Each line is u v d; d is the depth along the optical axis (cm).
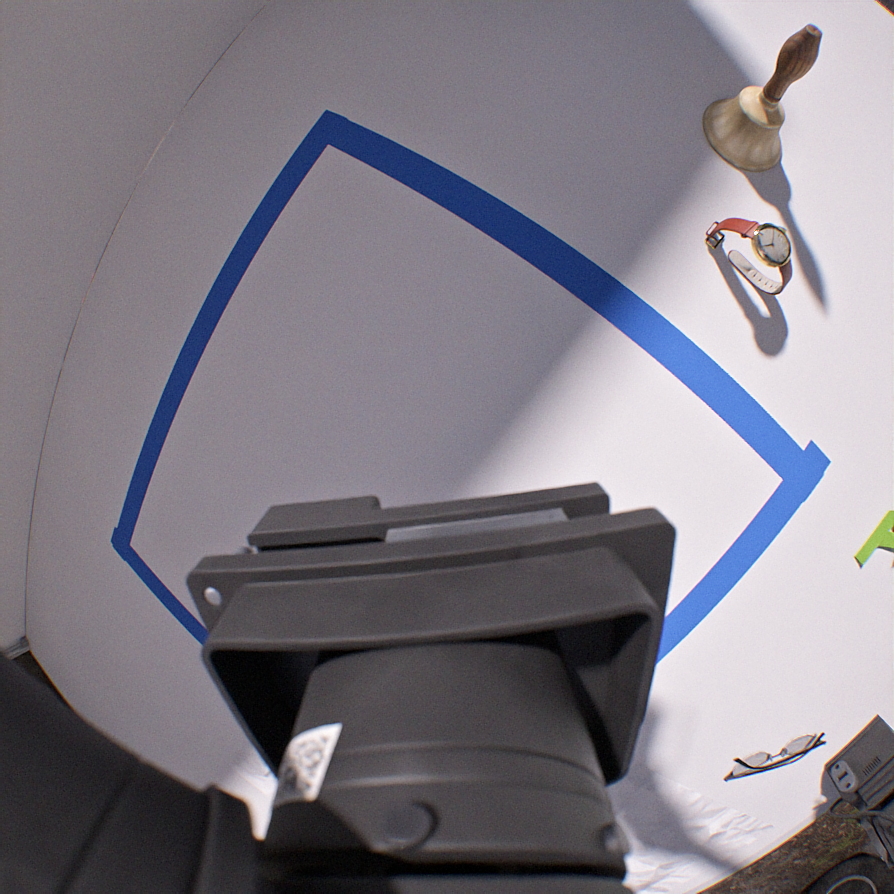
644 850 39.8
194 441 44.9
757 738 34.9
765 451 32.2
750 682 34.6
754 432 32.2
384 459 39.9
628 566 7.7
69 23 19.3
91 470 50.7
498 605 7.1
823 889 89.0
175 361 44.3
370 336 38.7
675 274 32.1
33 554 59.8
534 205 33.9
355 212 37.4
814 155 26.6
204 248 41.7
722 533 33.9
